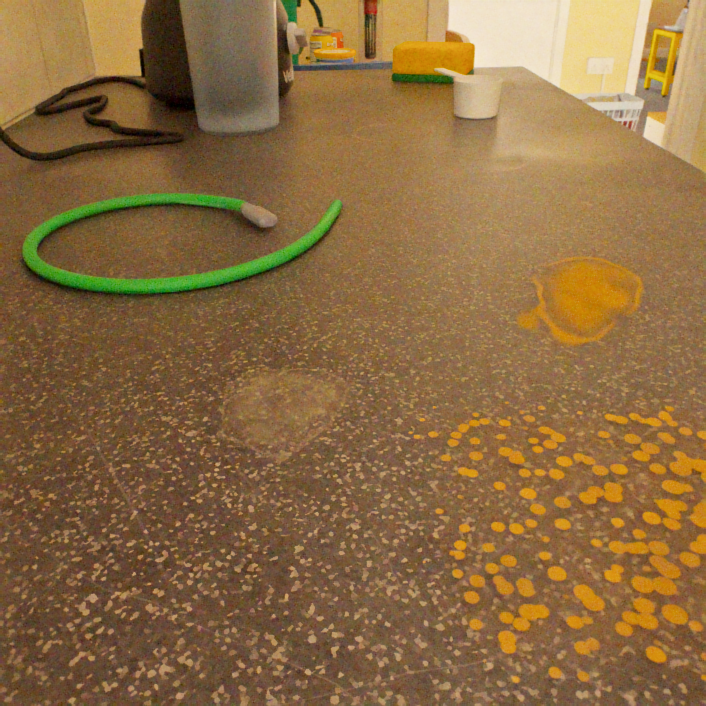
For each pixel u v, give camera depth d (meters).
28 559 0.199
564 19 3.876
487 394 0.268
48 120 0.718
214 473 0.230
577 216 0.441
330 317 0.326
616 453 0.236
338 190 0.496
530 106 0.740
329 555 0.199
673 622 0.177
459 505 0.215
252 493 0.222
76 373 0.286
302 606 0.183
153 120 0.710
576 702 0.159
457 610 0.181
